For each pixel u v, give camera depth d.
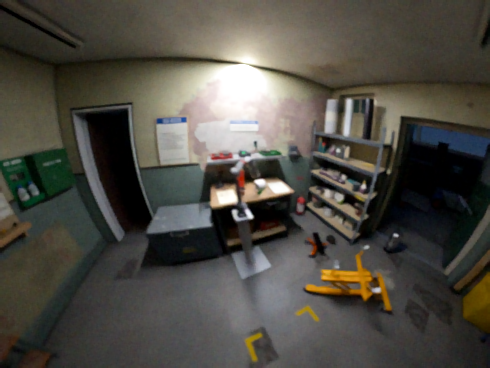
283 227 1.913
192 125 1.319
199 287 0.849
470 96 0.598
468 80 0.553
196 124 1.345
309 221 2.369
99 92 0.485
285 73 1.804
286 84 1.870
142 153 0.993
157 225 0.905
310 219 2.430
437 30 0.343
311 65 1.475
